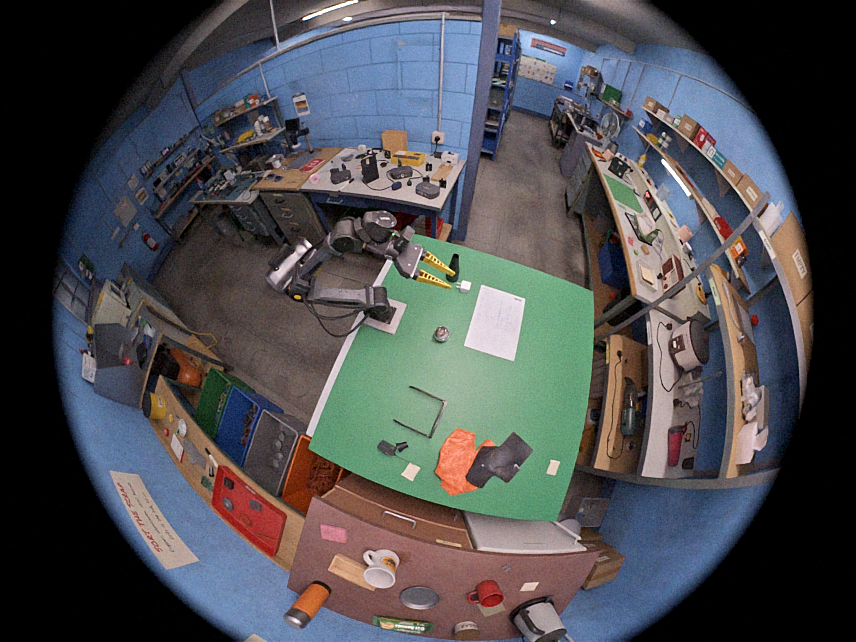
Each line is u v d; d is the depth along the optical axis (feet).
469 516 2.519
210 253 6.977
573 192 7.111
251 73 2.394
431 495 2.108
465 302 3.152
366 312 2.770
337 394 2.589
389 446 2.277
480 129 3.662
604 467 2.829
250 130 4.126
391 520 1.907
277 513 1.758
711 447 1.377
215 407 4.092
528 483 2.139
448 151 4.222
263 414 3.681
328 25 6.974
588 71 7.016
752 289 1.136
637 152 5.117
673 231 3.281
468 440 2.351
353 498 2.132
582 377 2.694
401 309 3.053
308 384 5.004
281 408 4.673
